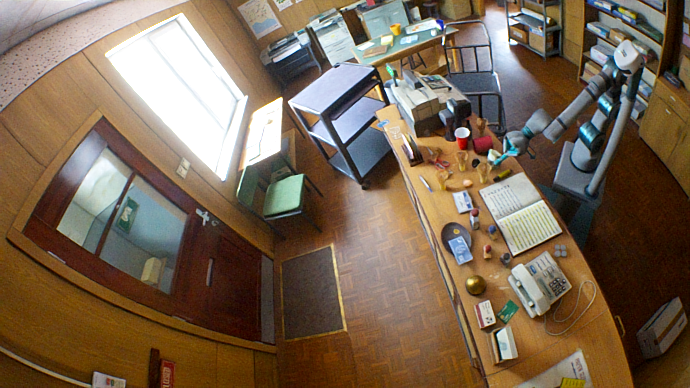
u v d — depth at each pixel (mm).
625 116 472
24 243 563
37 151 731
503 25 3533
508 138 926
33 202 659
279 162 3097
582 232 1166
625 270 993
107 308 870
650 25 759
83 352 636
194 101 2497
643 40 954
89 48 1133
